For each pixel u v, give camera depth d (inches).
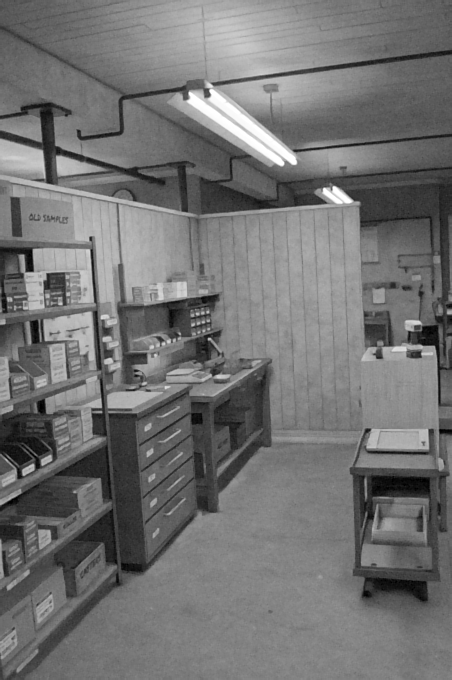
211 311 271.35
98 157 296.69
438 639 120.41
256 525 182.38
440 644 118.72
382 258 450.84
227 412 251.87
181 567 158.37
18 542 114.90
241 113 151.33
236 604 138.79
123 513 155.67
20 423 131.51
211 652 121.16
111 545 157.61
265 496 205.75
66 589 135.79
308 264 257.69
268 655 119.10
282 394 266.48
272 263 261.78
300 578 148.97
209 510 194.22
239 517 189.19
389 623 127.28
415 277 445.78
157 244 227.35
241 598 141.29
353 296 254.00
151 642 125.69
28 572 115.98
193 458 189.11
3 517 120.77
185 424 183.60
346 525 178.35
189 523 186.72
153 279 223.23
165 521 167.56
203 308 247.81
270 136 179.13
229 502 202.22
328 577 148.57
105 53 160.22
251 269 264.50
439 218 447.54
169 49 160.23
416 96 218.51
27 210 121.57
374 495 179.24
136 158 305.08
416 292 446.78
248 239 263.51
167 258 235.98
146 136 213.33
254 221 262.00
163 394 173.45
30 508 139.24
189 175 341.12
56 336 161.46
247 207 434.02
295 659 117.29
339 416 260.71
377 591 140.50
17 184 148.49
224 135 169.07
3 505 140.20
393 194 444.05
